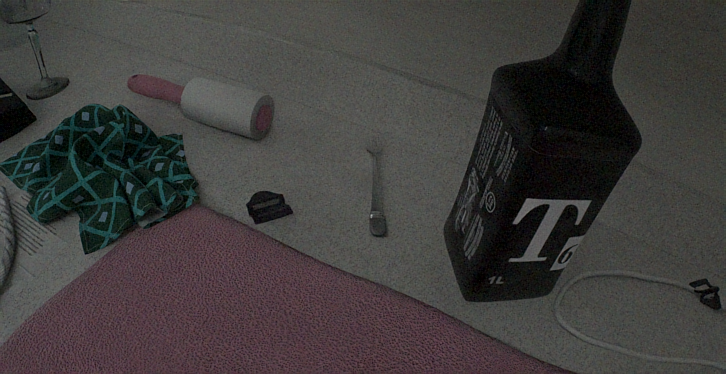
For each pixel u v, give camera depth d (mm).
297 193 382
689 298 335
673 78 309
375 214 367
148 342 239
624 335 297
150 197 314
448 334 280
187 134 433
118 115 393
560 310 313
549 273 296
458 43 396
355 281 307
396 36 423
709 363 269
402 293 304
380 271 324
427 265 335
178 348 241
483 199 280
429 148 462
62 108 446
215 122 423
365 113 476
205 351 243
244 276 295
